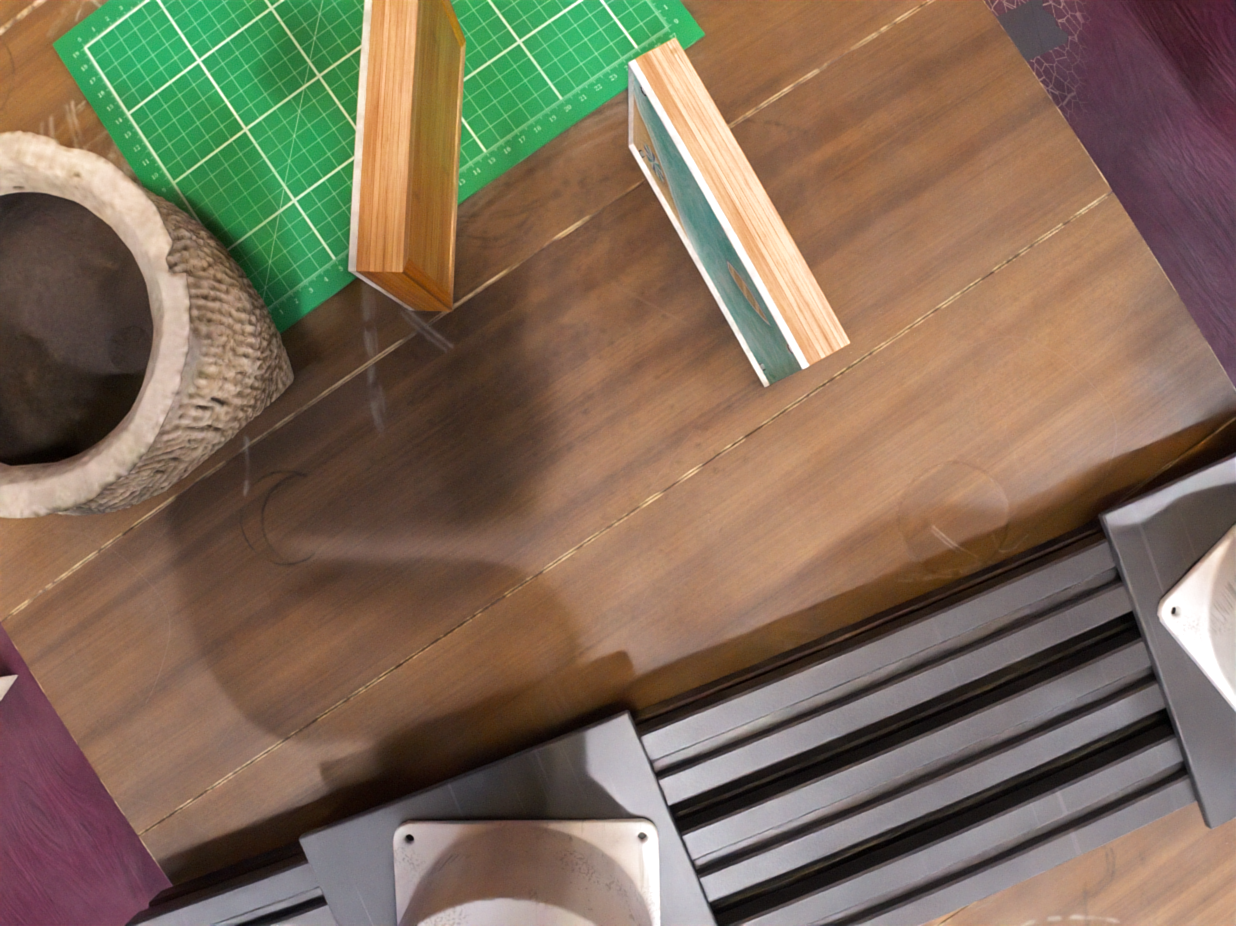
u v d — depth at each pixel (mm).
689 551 453
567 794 407
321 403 453
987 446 453
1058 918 454
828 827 413
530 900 332
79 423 418
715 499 453
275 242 449
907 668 420
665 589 453
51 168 315
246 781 454
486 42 449
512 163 449
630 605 453
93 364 412
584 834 402
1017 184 452
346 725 453
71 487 322
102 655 453
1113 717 413
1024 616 419
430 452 453
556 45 449
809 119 452
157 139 449
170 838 454
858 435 453
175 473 377
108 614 453
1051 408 452
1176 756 413
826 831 413
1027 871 413
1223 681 400
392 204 349
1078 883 454
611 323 452
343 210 449
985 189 452
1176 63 741
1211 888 454
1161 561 406
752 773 450
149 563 453
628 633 453
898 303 452
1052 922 454
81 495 322
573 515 453
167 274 322
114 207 320
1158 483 453
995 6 741
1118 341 452
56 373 413
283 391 434
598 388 453
